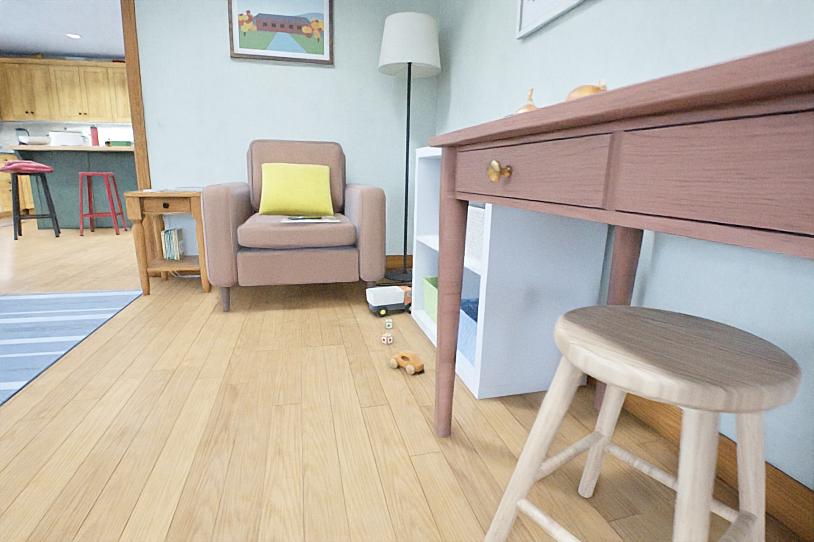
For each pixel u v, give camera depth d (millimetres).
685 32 951
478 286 1558
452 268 928
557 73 1449
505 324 1185
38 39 5157
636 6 1089
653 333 563
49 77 5720
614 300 1089
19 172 3768
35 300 1993
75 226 4540
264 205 2067
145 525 742
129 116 6109
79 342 1524
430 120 2749
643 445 1014
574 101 427
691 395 415
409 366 1361
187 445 974
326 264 1952
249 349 1526
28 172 3812
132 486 835
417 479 888
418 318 1825
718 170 316
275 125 2514
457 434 1051
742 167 297
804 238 261
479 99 2089
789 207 268
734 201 305
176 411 1113
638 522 777
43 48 5551
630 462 725
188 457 932
